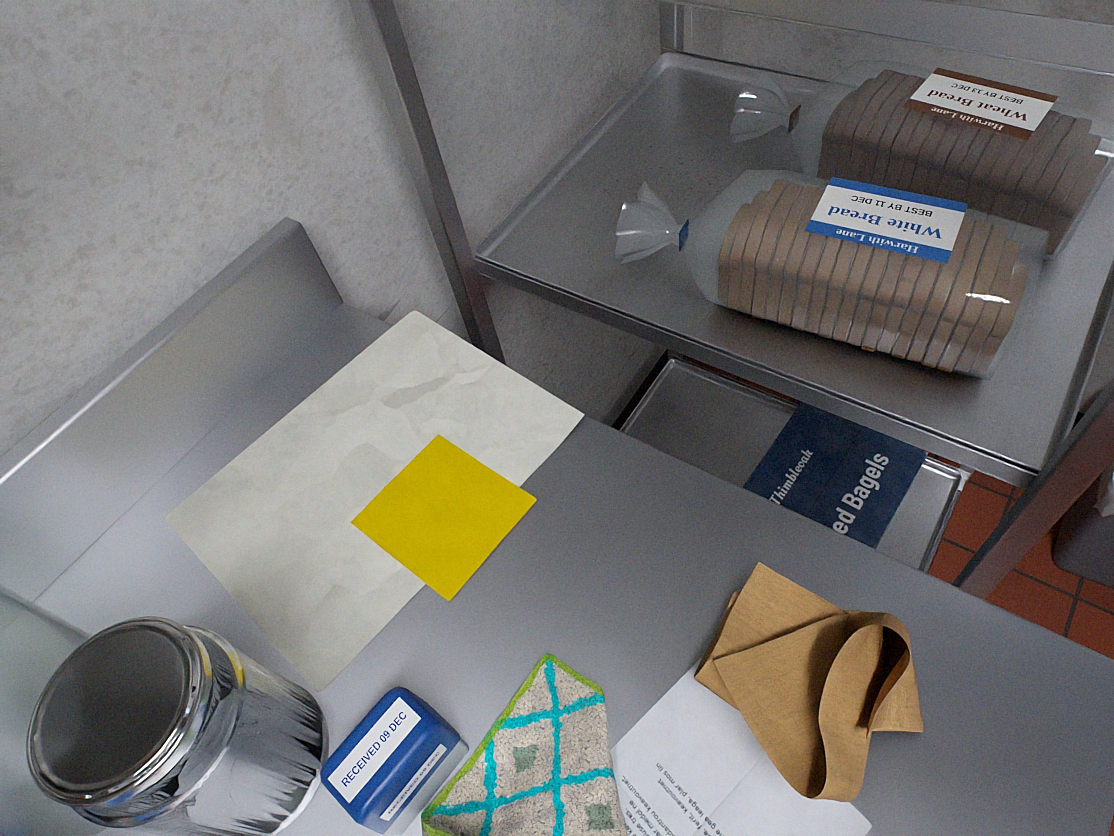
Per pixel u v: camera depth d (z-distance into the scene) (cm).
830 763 36.7
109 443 55.5
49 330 51.5
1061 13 95.9
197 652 34.4
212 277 60.7
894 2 36.1
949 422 59.8
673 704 44.6
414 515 55.0
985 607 45.5
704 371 145.6
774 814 40.4
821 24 39.0
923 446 59.0
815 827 39.8
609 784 40.3
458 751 43.0
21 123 45.2
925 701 42.8
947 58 107.9
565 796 40.4
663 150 86.7
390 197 74.3
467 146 81.1
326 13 60.0
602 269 76.1
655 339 69.4
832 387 63.4
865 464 119.2
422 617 50.2
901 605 46.3
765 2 39.8
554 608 49.3
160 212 54.9
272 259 61.4
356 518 55.6
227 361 61.7
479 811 42.0
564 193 84.5
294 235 62.4
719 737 43.1
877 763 41.3
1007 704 42.1
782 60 122.7
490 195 88.1
